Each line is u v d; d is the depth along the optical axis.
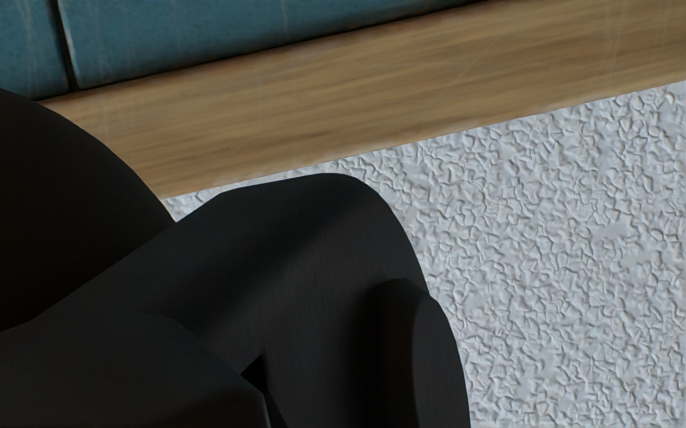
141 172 0.565
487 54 0.572
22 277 0.087
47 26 0.567
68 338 0.068
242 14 0.573
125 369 0.061
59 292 0.088
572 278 0.608
